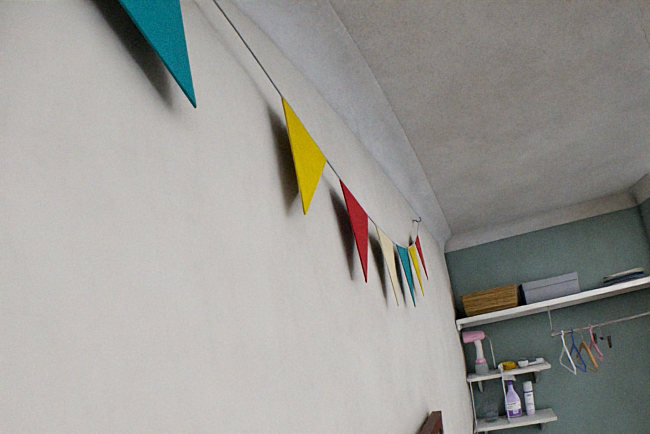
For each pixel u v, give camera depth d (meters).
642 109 0.788
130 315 0.187
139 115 0.217
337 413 0.384
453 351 1.611
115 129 0.198
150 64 0.233
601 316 1.818
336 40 0.556
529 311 2.032
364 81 0.681
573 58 0.603
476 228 2.131
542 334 2.005
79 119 0.175
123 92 0.207
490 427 1.956
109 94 0.196
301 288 0.369
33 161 0.149
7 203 0.136
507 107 0.819
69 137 0.169
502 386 2.119
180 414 0.203
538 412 1.944
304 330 0.356
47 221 0.153
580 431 1.850
